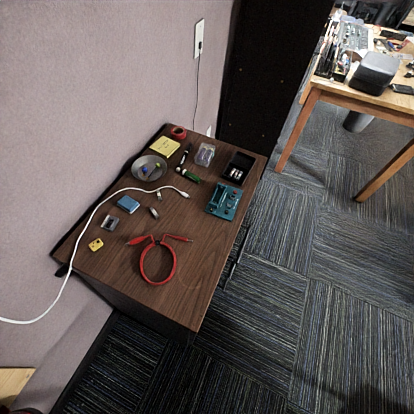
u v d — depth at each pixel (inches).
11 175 16.55
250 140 62.40
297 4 38.70
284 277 54.27
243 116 58.03
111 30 19.90
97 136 23.09
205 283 21.94
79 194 23.79
